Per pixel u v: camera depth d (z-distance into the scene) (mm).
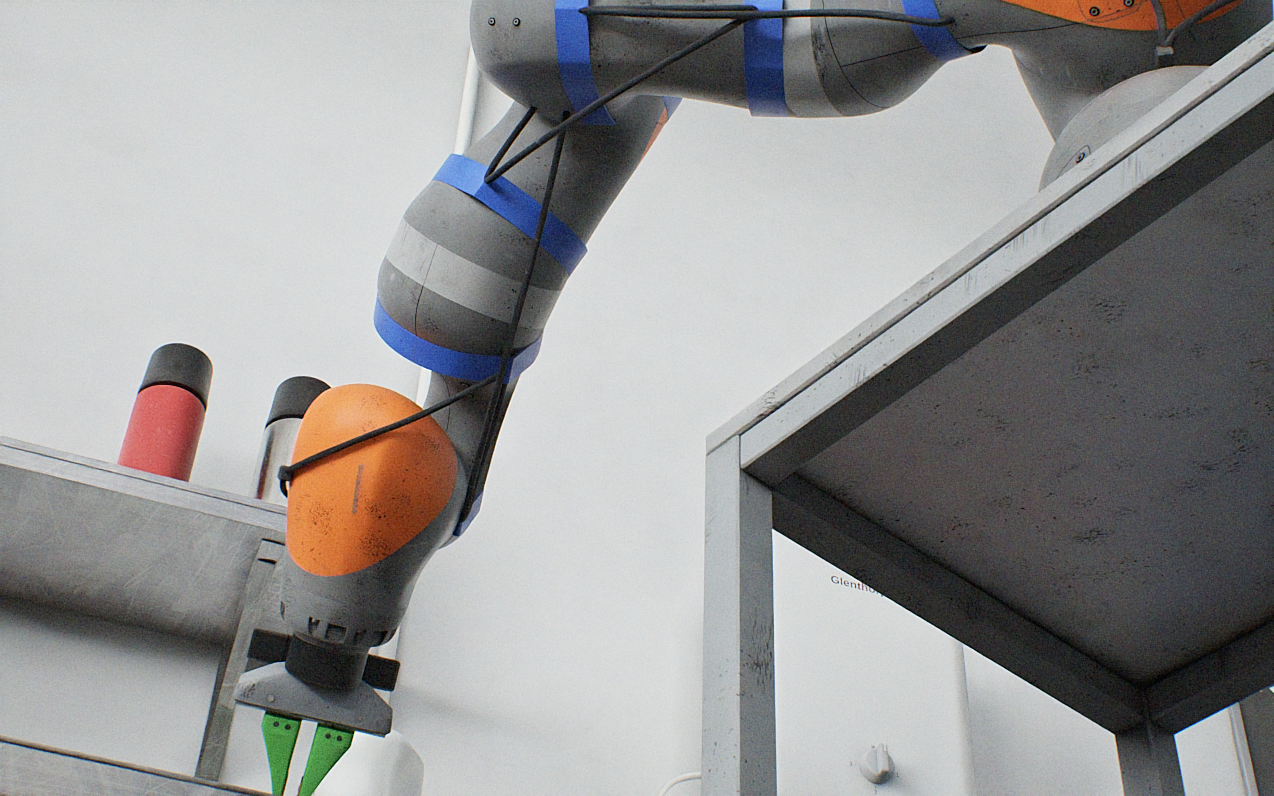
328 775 1765
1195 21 1214
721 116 3093
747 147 3063
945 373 1067
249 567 2054
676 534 2483
